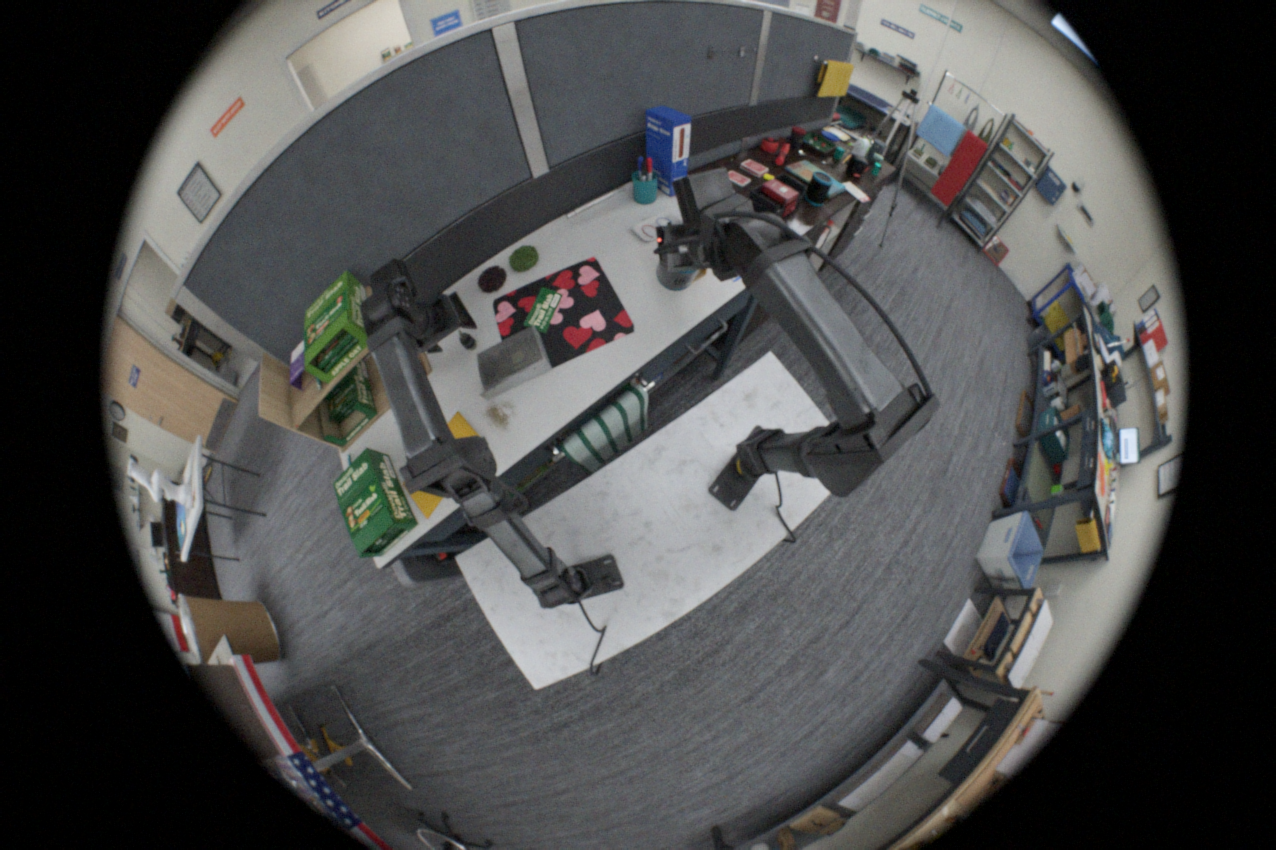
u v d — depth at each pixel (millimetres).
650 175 800
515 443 588
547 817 491
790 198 857
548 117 591
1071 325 984
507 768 677
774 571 1176
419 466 308
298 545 1104
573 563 568
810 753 686
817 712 817
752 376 728
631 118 731
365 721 621
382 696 768
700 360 1607
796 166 1063
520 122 556
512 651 478
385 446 581
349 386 576
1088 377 882
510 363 614
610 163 820
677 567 563
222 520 986
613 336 678
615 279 746
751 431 665
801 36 707
